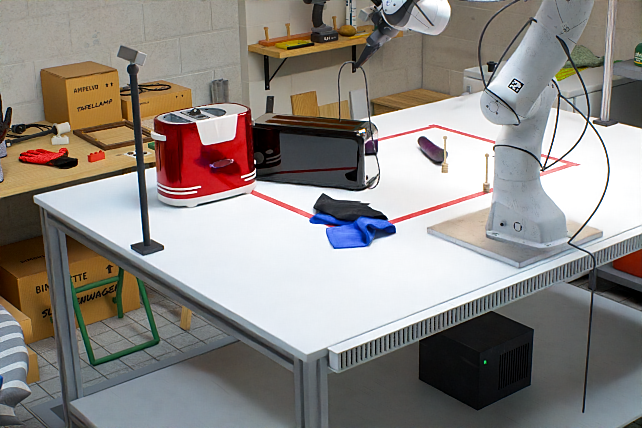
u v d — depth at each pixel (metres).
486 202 2.819
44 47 4.143
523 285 2.355
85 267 4.087
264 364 3.328
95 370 3.806
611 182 2.954
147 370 3.792
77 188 3.000
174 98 4.287
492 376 3.038
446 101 3.856
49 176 3.520
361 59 2.808
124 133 4.002
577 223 2.615
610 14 3.402
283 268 2.424
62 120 4.081
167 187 2.813
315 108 4.987
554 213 2.485
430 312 2.197
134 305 4.278
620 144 3.301
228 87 4.643
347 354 2.056
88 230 2.702
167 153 2.779
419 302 2.237
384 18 2.699
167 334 4.069
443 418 3.002
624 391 3.121
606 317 3.591
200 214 2.776
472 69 4.444
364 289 2.305
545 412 3.020
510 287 2.322
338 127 2.951
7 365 1.933
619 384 3.160
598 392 3.119
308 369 2.055
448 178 3.016
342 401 3.104
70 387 3.120
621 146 3.280
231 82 4.754
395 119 3.633
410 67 5.440
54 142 3.872
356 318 2.170
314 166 2.946
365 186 2.931
